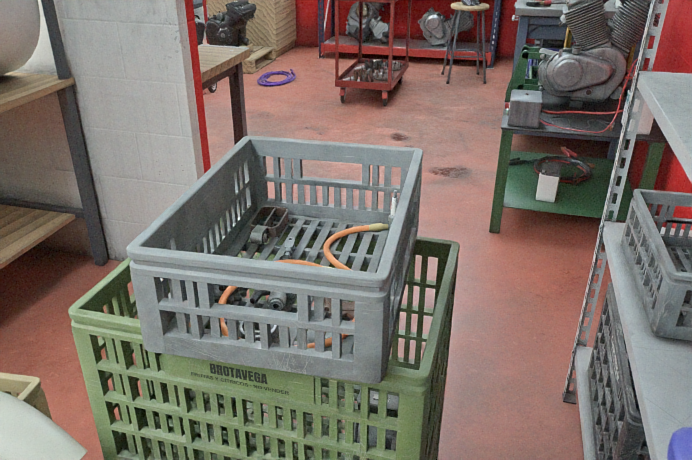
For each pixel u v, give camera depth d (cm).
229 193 95.8
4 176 263.8
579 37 276.6
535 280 255.8
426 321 230.5
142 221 255.6
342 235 100.0
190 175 239.1
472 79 545.4
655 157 257.5
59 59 224.3
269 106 472.4
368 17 600.4
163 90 225.2
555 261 269.4
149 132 235.0
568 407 191.7
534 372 205.8
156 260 69.0
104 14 217.6
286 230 104.9
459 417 187.8
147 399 89.6
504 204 287.0
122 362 86.1
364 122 438.8
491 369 207.0
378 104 477.9
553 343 219.4
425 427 77.9
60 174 255.5
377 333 67.4
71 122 234.9
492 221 289.4
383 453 81.2
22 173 260.5
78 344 86.8
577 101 291.2
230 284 68.4
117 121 236.5
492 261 269.2
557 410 190.6
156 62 220.8
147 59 221.2
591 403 162.5
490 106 473.5
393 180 347.4
